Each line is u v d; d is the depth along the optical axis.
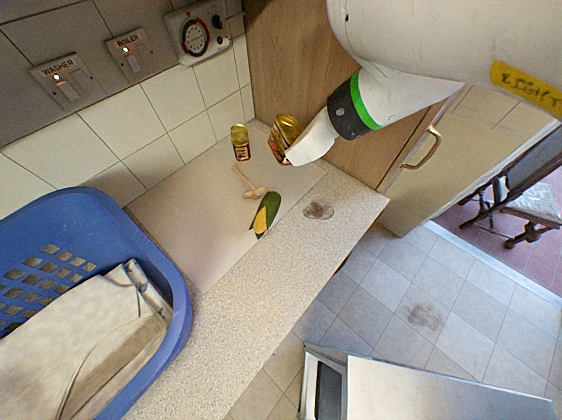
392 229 1.594
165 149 0.681
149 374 0.276
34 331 0.449
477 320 1.311
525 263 1.479
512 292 1.388
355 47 0.234
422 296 1.383
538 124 0.744
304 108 0.683
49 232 0.442
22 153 0.444
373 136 0.581
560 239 1.562
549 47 0.104
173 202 0.689
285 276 0.569
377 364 0.446
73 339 0.462
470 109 0.840
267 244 0.615
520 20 0.111
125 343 0.461
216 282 0.564
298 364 1.214
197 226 0.645
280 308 0.531
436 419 0.404
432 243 1.561
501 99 0.765
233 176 0.739
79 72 0.427
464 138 0.915
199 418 0.432
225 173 0.746
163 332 0.465
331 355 0.589
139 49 0.475
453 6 0.136
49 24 0.376
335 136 0.447
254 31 0.623
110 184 0.616
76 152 0.511
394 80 0.278
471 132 0.885
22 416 0.382
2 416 0.373
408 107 0.317
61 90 0.424
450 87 0.285
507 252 1.520
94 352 0.456
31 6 0.353
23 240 0.418
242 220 0.653
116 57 0.456
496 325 1.296
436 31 0.149
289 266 0.582
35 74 0.388
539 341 1.253
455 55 0.147
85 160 0.535
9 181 0.455
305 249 0.606
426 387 0.427
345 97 0.359
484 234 1.590
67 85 0.420
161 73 0.548
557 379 1.167
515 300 1.364
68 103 0.442
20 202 0.488
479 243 1.556
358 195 0.695
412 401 0.417
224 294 0.549
